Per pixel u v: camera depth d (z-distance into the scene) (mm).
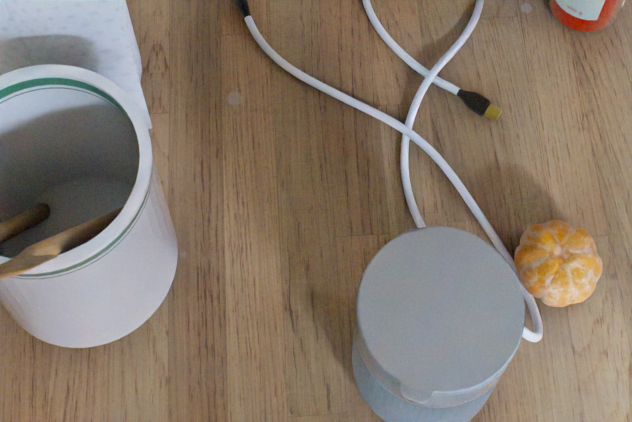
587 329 803
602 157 867
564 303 785
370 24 918
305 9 923
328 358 787
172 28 911
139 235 687
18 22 712
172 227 788
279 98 884
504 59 906
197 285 810
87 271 663
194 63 896
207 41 906
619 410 776
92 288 688
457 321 666
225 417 766
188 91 884
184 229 830
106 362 782
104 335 765
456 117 880
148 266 730
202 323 797
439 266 682
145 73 891
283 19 918
